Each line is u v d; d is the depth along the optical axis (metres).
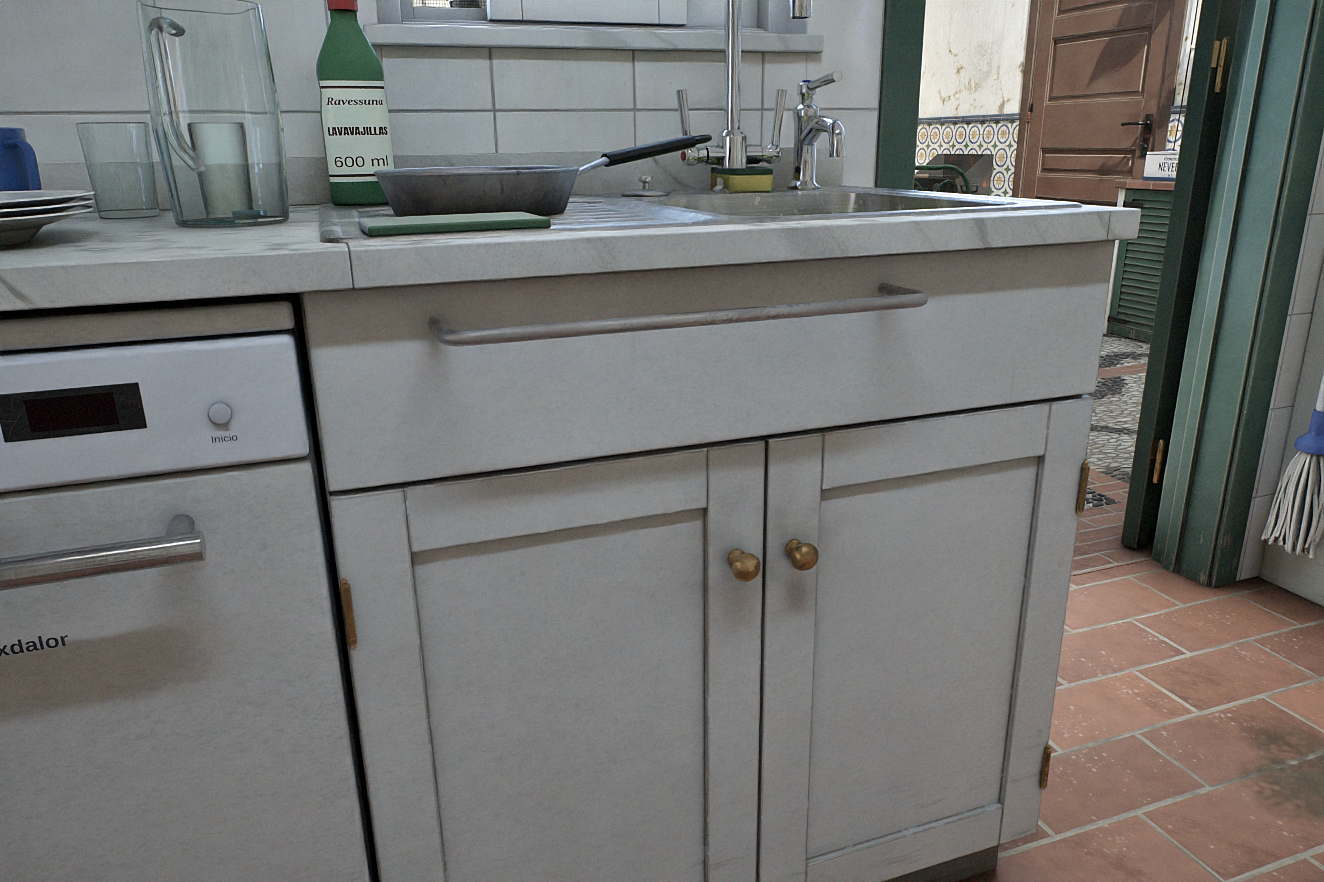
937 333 0.909
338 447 0.741
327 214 0.967
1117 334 4.579
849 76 1.414
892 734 1.055
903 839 1.099
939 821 1.120
